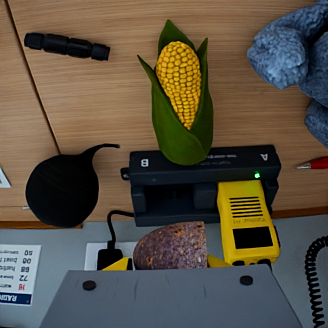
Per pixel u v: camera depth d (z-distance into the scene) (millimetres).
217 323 110
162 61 259
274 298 122
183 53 251
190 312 117
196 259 178
